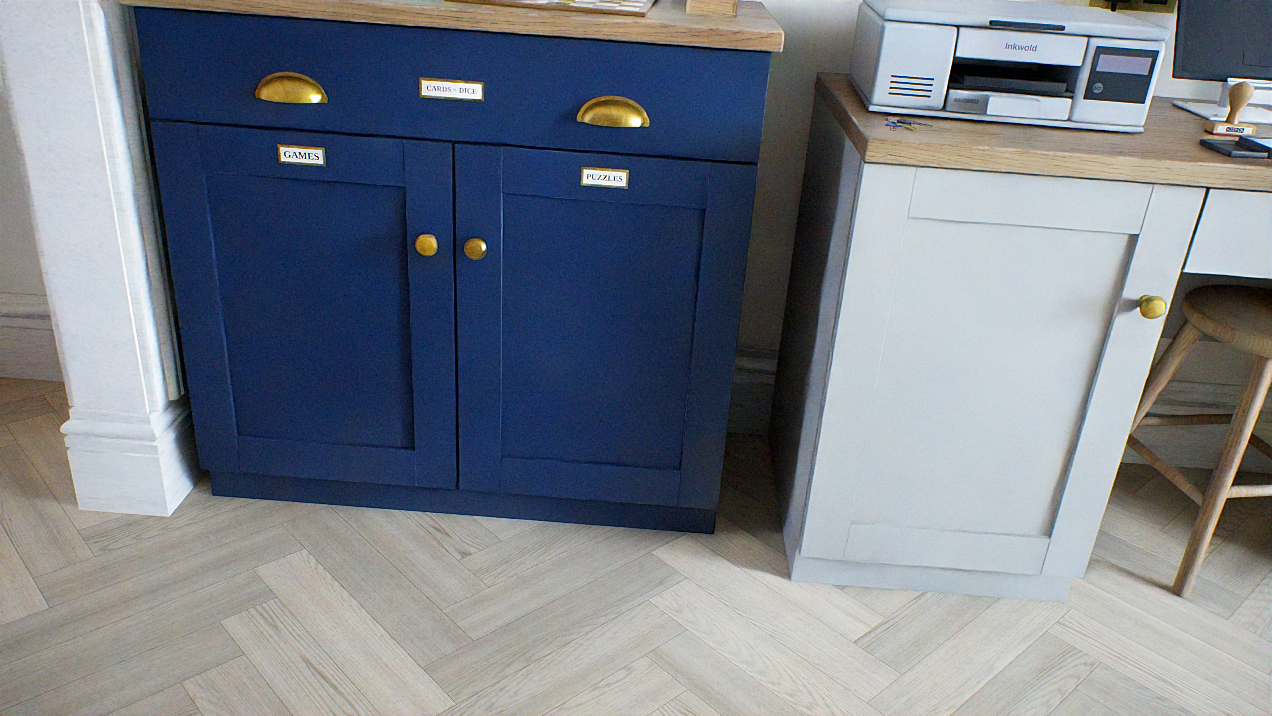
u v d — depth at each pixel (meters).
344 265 1.551
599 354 1.598
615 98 1.414
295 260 1.551
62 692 1.340
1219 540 1.855
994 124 1.434
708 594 1.615
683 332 1.575
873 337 1.429
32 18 1.383
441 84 1.416
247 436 1.689
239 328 1.605
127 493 1.695
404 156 1.466
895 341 1.439
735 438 2.087
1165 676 1.508
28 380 2.118
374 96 1.429
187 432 1.758
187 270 1.557
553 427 1.659
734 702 1.402
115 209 1.503
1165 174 1.299
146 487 1.689
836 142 1.535
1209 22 1.598
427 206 1.496
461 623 1.515
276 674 1.395
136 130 1.502
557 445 1.673
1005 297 1.404
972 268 1.388
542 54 1.395
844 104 1.501
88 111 1.436
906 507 1.559
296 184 1.498
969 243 1.372
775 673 1.460
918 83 1.419
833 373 1.456
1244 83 1.442
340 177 1.483
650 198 1.477
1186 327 1.747
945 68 1.407
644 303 1.557
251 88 1.432
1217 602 1.683
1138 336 1.412
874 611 1.603
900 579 1.648
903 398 1.478
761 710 1.392
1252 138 1.388
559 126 1.437
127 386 1.627
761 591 1.631
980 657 1.520
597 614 1.554
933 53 1.400
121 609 1.494
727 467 1.979
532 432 1.664
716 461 1.664
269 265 1.556
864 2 1.600
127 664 1.394
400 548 1.673
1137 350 1.421
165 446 1.680
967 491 1.542
